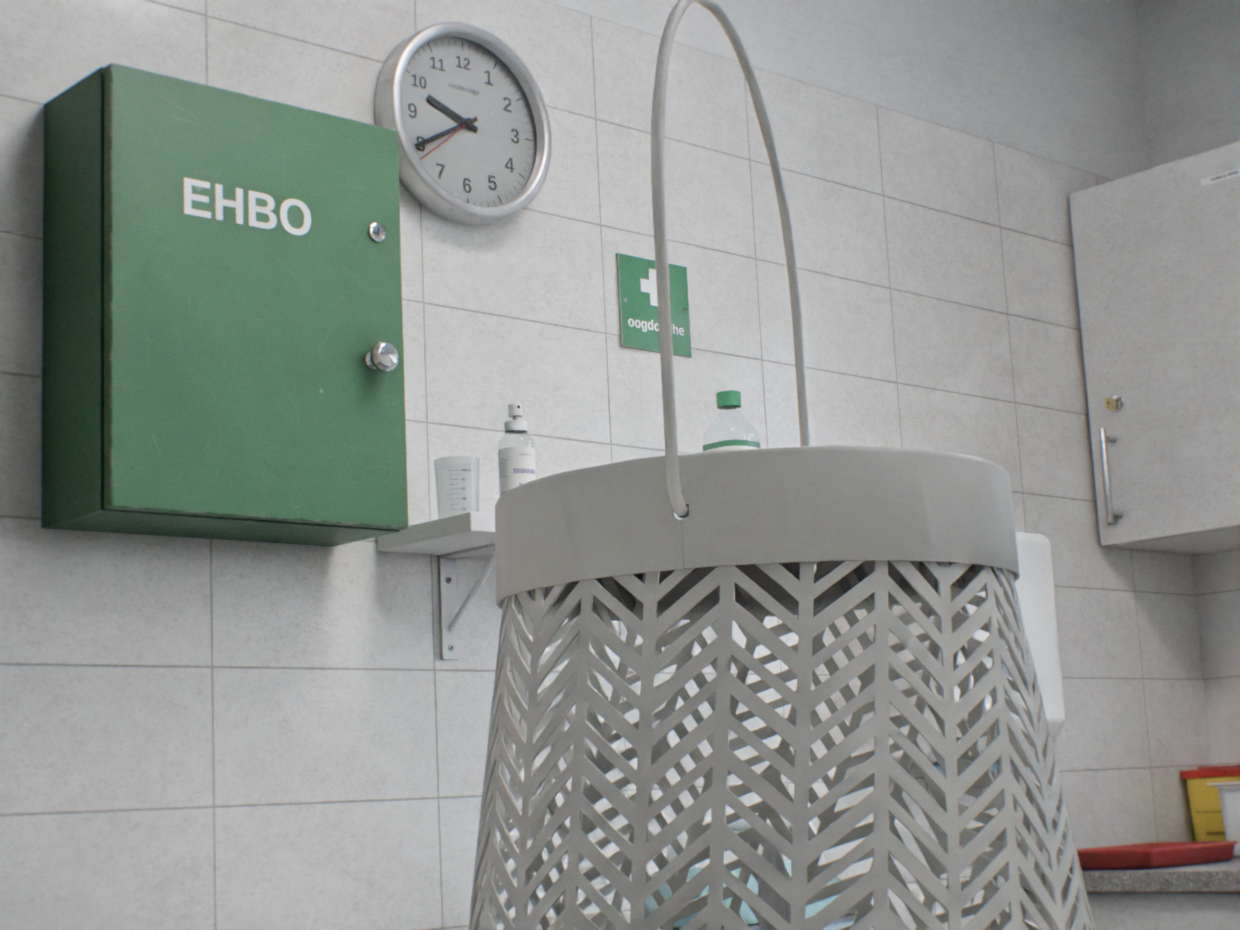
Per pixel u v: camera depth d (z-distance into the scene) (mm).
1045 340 3262
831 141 2961
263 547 2166
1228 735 3377
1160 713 3315
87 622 2008
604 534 367
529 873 432
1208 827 3265
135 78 1975
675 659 459
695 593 357
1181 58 3569
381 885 2199
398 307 2156
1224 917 2719
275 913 2101
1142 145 3592
